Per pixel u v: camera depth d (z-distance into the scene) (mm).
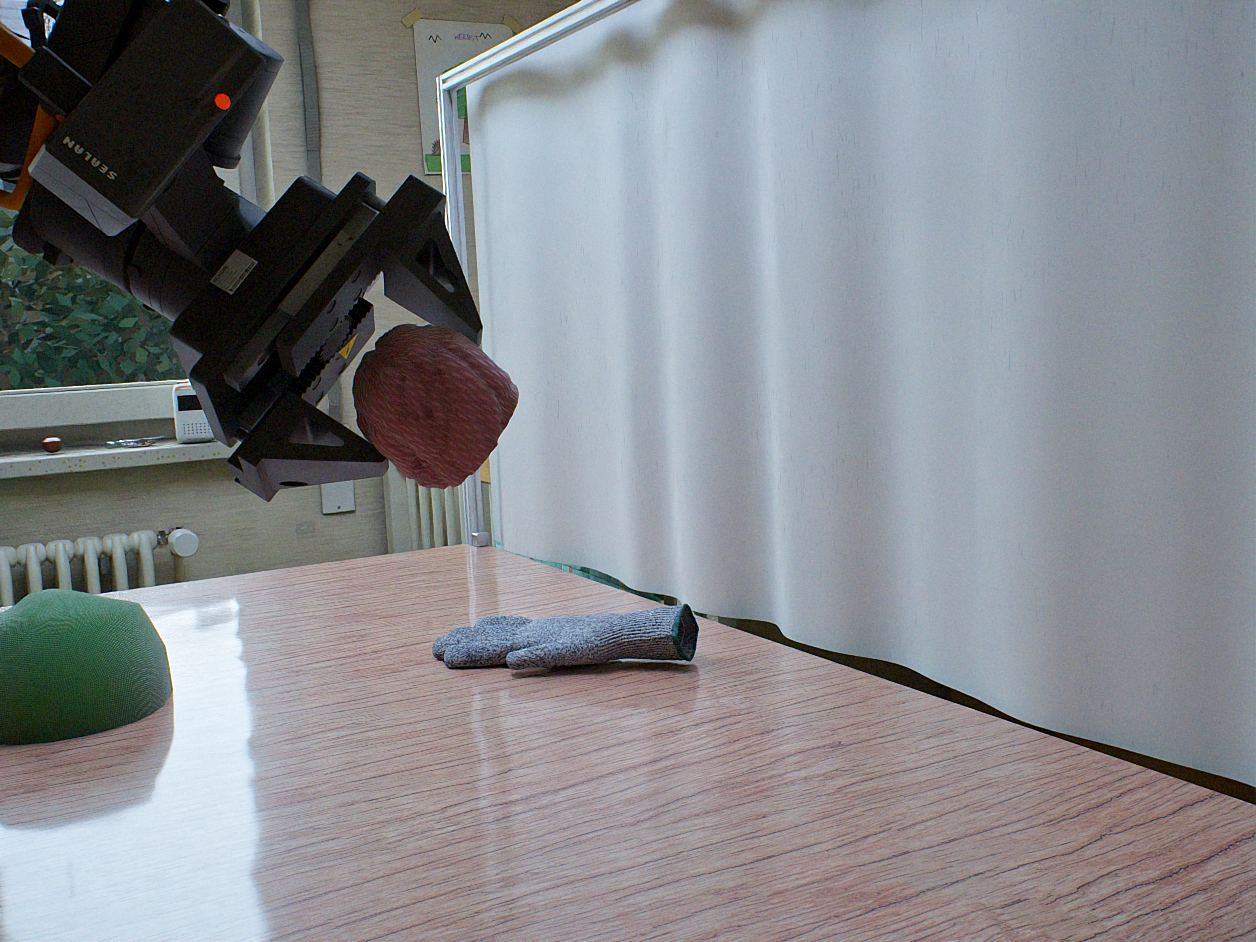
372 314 523
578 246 1455
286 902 664
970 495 939
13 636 965
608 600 1343
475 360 472
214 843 747
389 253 483
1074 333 828
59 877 709
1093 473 828
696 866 684
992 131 880
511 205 1566
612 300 1384
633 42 1294
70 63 470
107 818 794
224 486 2343
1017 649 895
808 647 1449
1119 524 816
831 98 1031
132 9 463
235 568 2365
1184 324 763
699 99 1187
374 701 1017
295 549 2417
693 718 936
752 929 612
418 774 846
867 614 1071
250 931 634
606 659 1085
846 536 1075
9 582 2090
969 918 612
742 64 1147
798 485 1116
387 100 2431
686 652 1098
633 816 757
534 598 1370
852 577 1076
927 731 883
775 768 826
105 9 464
